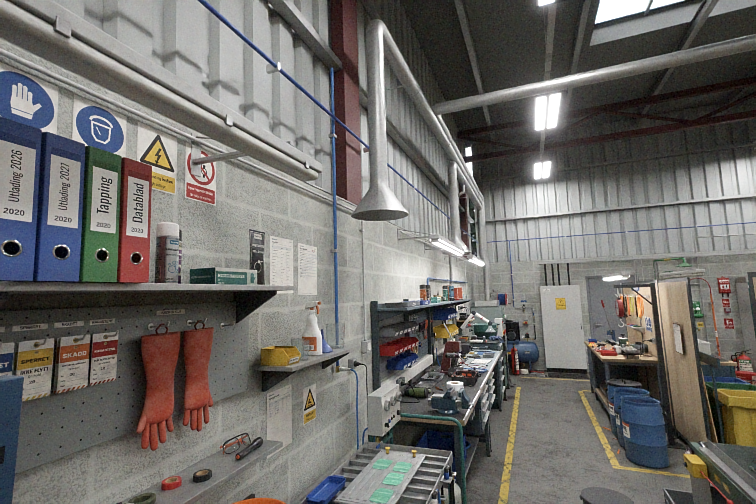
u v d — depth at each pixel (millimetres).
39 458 1053
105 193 968
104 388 1210
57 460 1103
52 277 853
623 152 9033
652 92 7736
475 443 4297
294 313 2200
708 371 4870
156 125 1458
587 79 3954
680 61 3702
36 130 847
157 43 1678
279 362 1811
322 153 2881
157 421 1298
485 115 8187
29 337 1046
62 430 1103
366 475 2042
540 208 9548
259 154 1307
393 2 4869
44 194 851
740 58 6881
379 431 2490
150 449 1354
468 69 6815
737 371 7354
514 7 5396
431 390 3676
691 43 6386
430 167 6206
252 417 1829
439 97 7308
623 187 8967
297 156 1465
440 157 7004
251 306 1722
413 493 1959
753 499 1833
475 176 10181
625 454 4419
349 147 3061
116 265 981
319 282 2481
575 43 6207
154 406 1291
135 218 1035
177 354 1376
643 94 7960
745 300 7704
